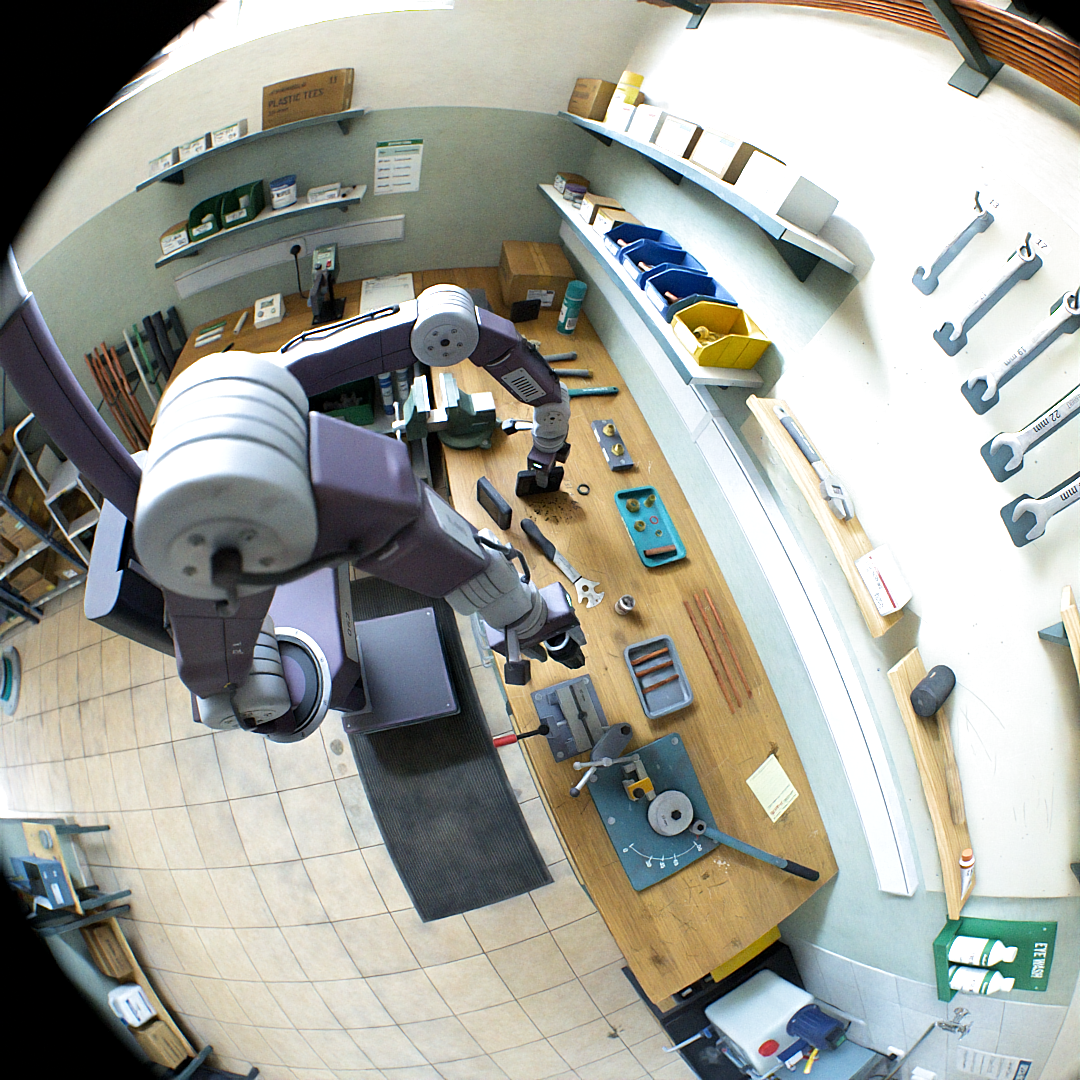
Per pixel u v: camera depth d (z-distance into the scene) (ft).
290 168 1.632
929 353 1.335
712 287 2.455
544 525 3.000
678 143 1.613
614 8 1.115
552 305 4.118
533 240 4.195
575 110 2.225
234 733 3.340
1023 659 1.203
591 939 3.878
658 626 2.974
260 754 3.416
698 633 3.028
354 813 3.664
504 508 2.631
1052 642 1.056
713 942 2.035
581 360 3.945
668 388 3.211
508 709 4.359
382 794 3.910
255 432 0.324
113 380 1.778
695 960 1.936
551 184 3.437
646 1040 3.124
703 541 3.448
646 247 2.408
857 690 2.260
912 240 1.130
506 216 3.682
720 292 2.408
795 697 2.878
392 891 3.375
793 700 2.904
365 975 2.558
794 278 1.921
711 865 2.319
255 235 2.068
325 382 1.228
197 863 2.160
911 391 1.497
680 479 3.624
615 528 3.199
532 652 1.774
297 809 3.349
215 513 0.285
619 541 3.162
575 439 3.446
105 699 2.186
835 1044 1.433
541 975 3.411
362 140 1.845
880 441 1.747
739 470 2.741
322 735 3.914
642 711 2.666
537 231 4.076
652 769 2.476
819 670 2.454
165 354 2.125
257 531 0.351
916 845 1.858
